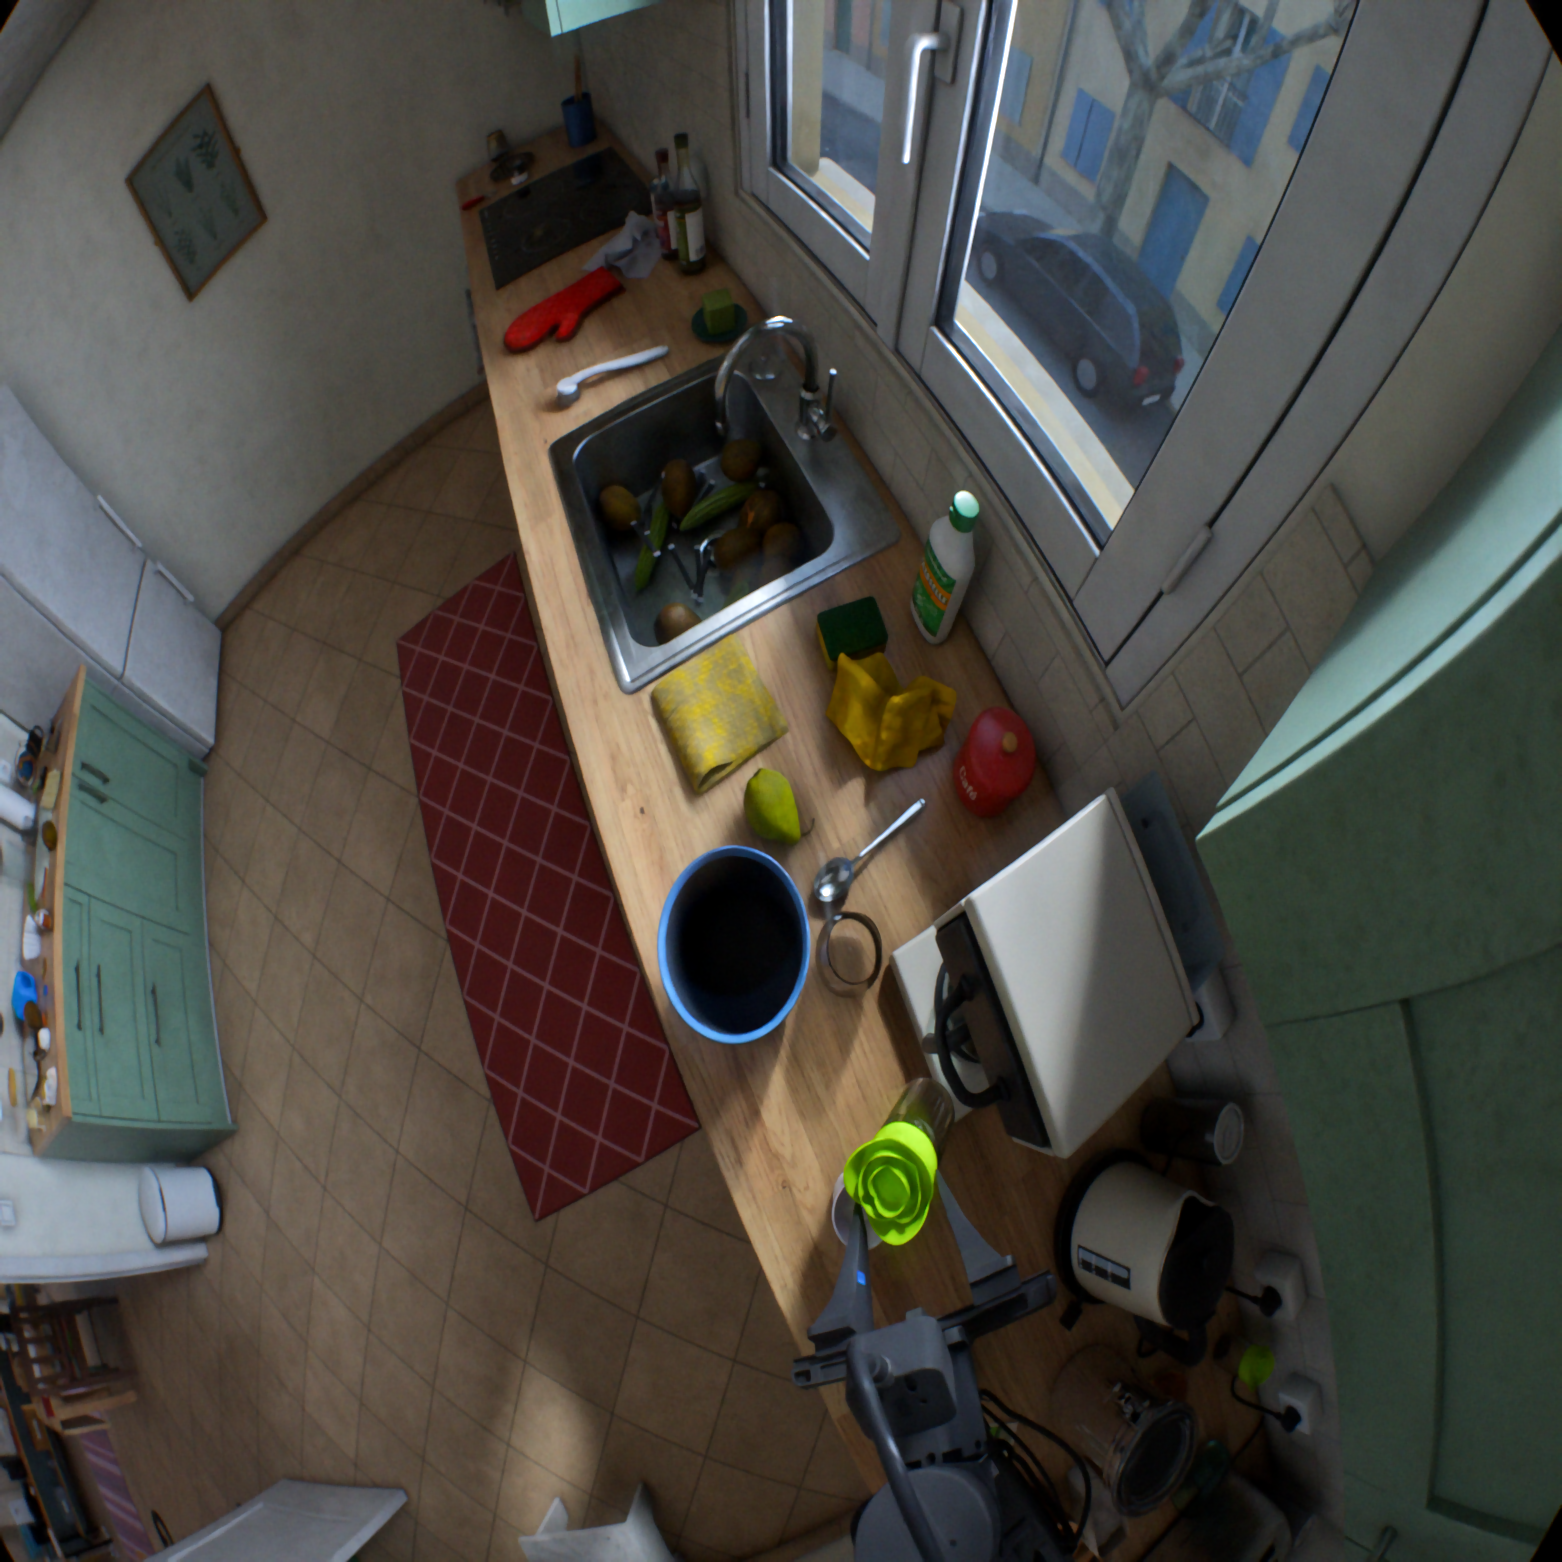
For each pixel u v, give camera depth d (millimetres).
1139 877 411
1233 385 299
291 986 1538
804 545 1004
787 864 736
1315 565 275
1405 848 81
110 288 593
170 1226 943
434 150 1302
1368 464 204
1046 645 667
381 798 1733
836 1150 639
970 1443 197
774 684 805
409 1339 1226
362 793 1740
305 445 1791
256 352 1333
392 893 1641
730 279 1089
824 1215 617
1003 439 613
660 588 1053
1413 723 73
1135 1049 372
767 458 1036
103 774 1031
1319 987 121
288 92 742
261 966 1552
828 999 690
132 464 1097
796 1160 636
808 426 909
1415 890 79
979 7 304
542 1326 1284
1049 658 670
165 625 1483
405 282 1626
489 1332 1264
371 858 1674
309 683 1879
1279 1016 142
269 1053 1463
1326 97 101
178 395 1136
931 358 672
